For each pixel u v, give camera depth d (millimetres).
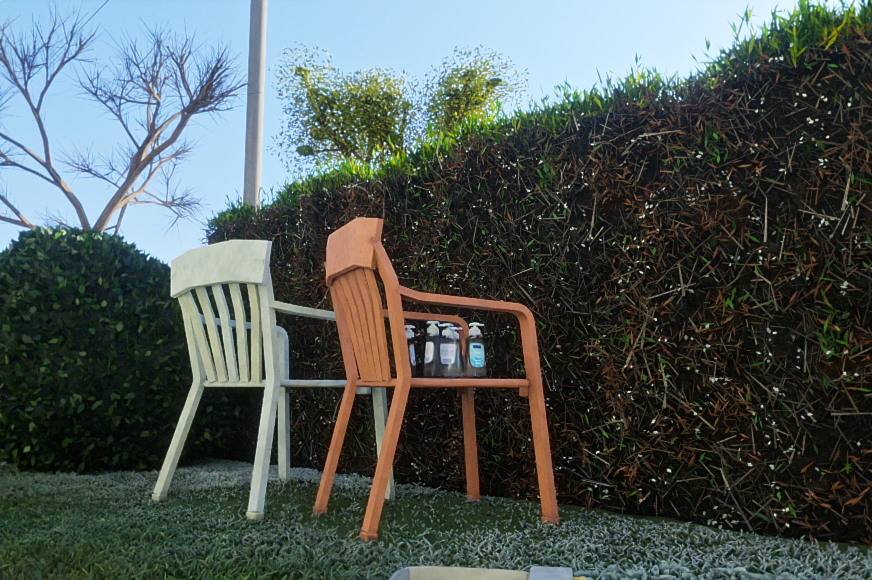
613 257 2410
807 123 2047
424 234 3120
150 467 3292
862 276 1889
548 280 2572
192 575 1516
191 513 2207
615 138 2422
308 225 3652
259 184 9268
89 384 3057
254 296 2349
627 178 2401
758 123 2140
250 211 4217
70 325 3102
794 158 2072
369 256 2002
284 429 2966
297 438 3543
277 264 3866
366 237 2023
